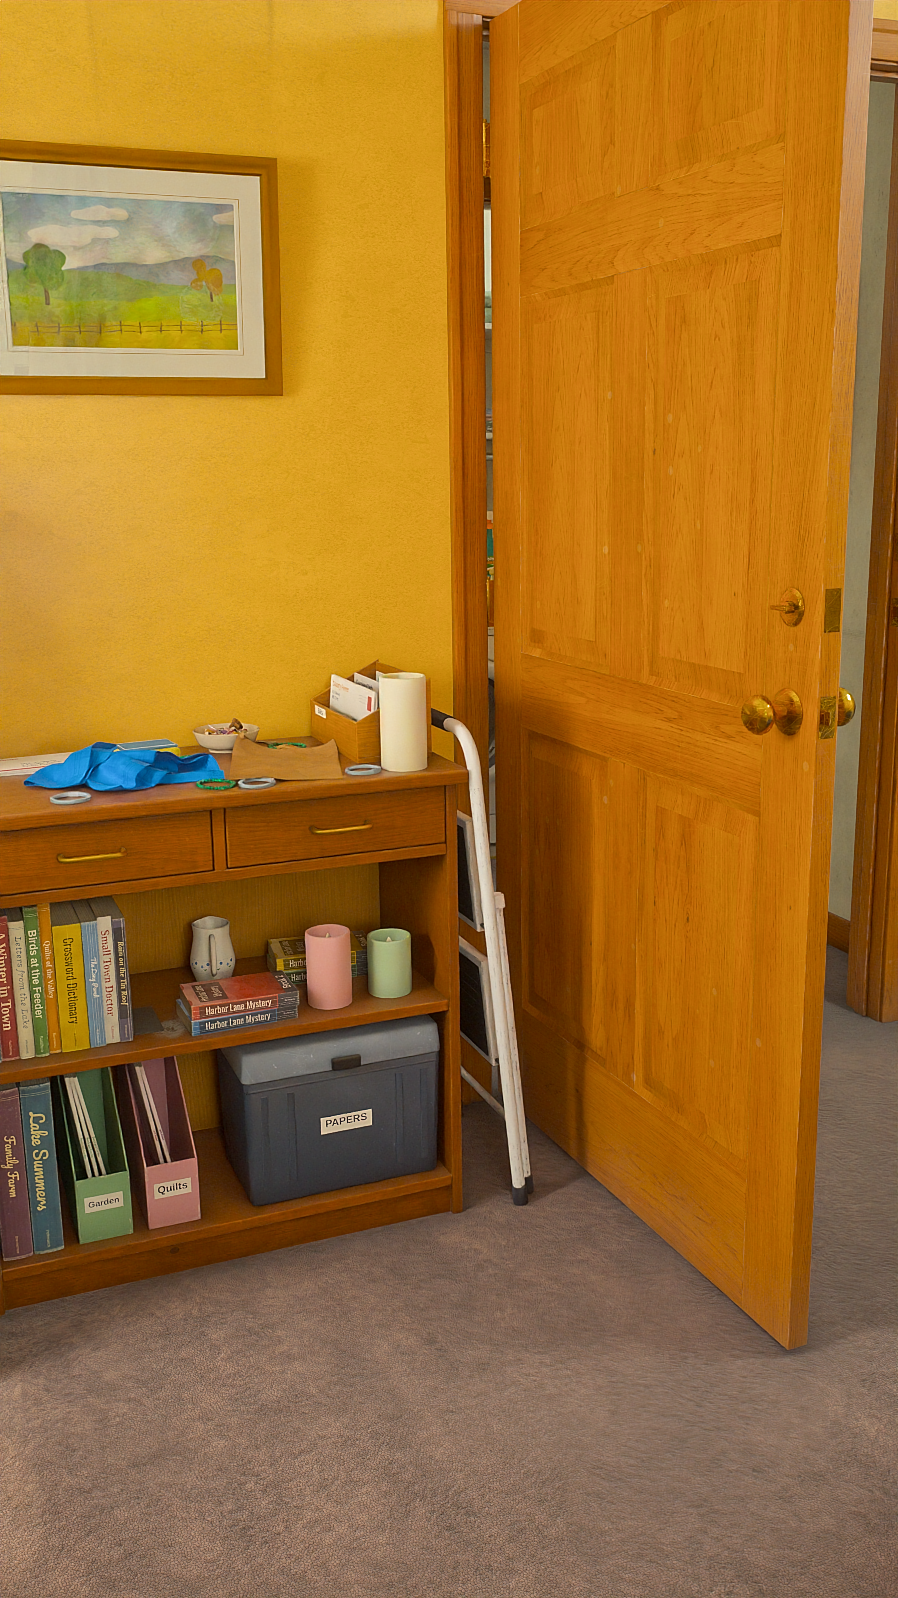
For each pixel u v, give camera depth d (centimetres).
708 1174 221.2
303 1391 201.1
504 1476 183.7
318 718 252.7
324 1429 193.1
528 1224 244.2
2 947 212.7
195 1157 230.5
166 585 246.5
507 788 272.7
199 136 233.2
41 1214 222.0
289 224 241.6
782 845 194.3
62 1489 182.6
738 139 187.7
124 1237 227.8
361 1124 239.9
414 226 249.7
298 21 235.3
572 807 249.5
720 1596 163.9
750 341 189.0
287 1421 194.9
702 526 203.7
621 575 225.6
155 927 253.0
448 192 249.2
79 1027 219.5
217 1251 233.2
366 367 251.8
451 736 273.2
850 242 171.7
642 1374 203.8
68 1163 230.4
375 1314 219.0
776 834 195.3
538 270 239.6
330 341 248.4
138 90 228.3
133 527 242.4
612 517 226.2
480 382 259.1
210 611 250.4
